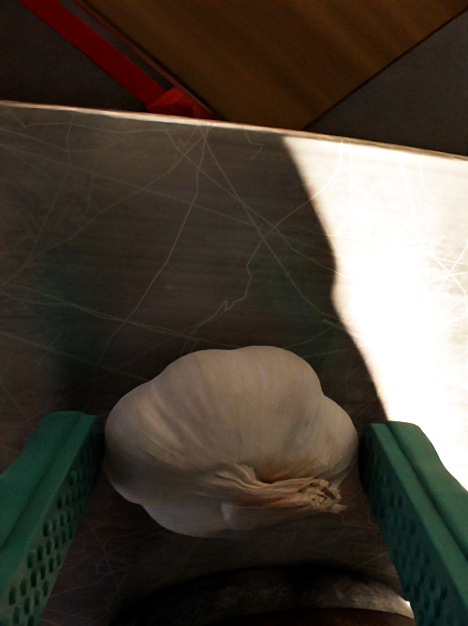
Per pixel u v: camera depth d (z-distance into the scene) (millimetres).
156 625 159
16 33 849
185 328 140
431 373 157
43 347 137
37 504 90
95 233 128
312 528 174
